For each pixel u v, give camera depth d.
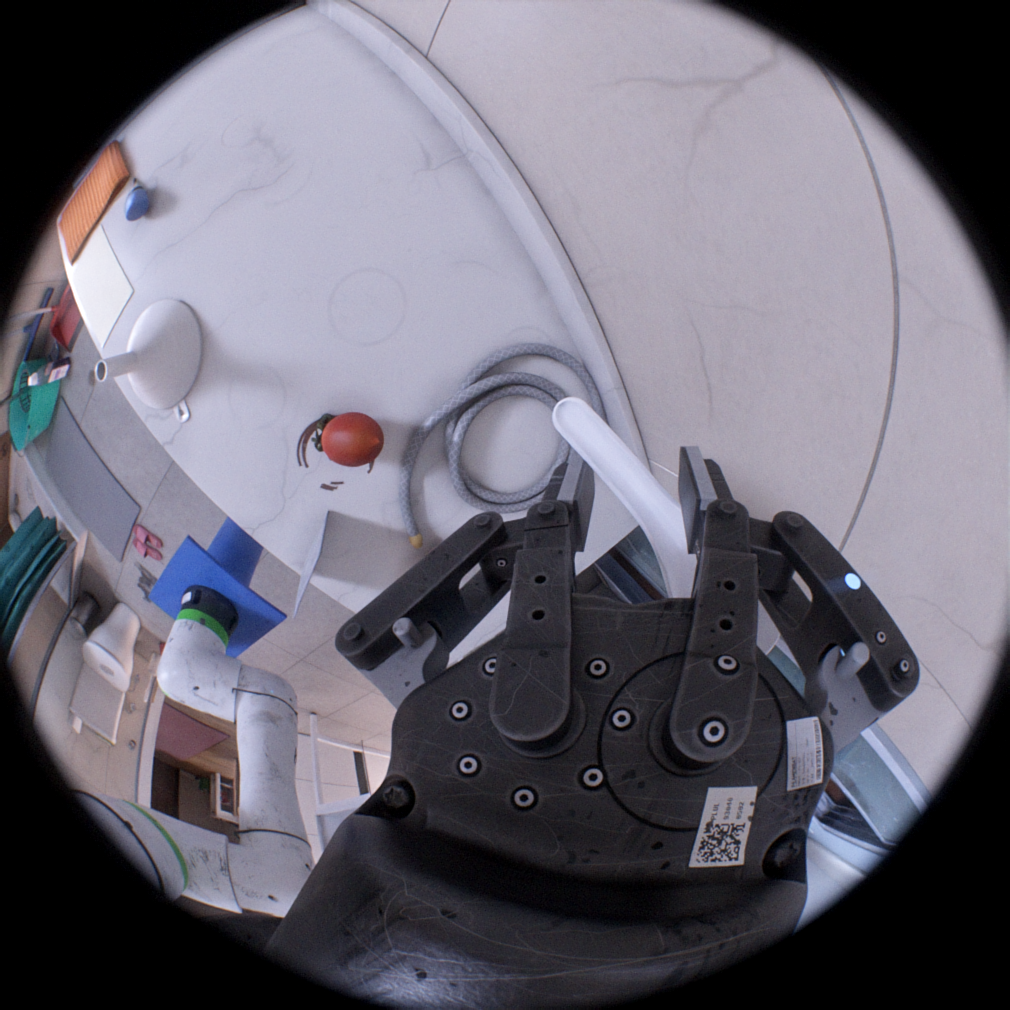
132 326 0.151
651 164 0.119
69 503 0.518
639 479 0.113
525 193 0.225
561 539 0.080
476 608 0.091
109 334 0.132
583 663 0.051
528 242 0.280
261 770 0.247
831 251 0.069
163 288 0.156
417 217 0.243
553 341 0.361
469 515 0.430
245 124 0.094
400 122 0.173
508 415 0.385
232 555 0.595
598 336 0.324
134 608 0.903
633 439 0.411
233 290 0.204
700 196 0.114
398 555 0.418
